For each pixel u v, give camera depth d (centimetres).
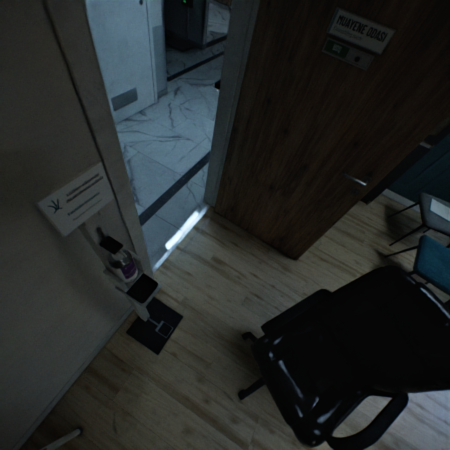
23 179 50.5
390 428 152.1
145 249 125.7
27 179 51.3
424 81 89.2
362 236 245.6
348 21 88.6
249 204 192.5
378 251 237.8
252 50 113.3
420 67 87.2
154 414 134.2
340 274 213.1
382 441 147.3
